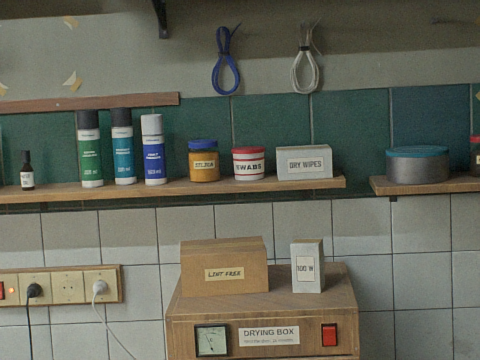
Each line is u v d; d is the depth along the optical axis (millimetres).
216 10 2361
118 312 2494
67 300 2458
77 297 2455
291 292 2178
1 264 2487
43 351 2521
